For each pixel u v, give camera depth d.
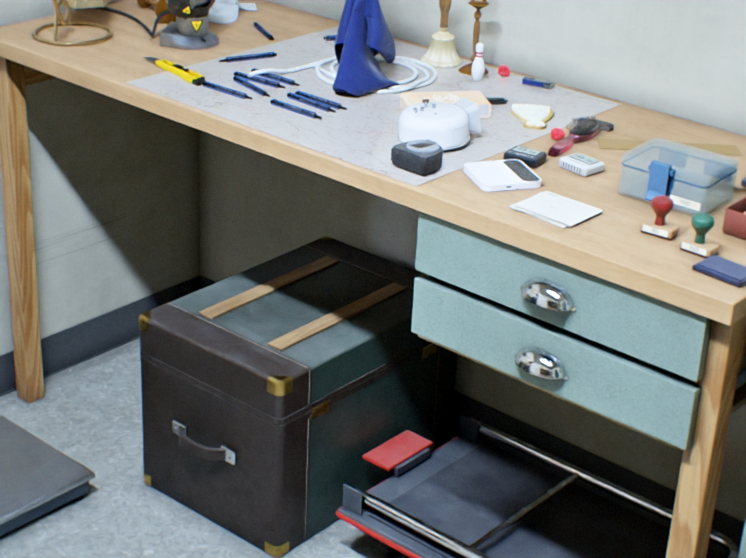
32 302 3.215
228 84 2.703
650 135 2.548
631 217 2.208
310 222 3.389
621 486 2.998
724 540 2.668
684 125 2.605
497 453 2.976
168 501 2.980
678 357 2.047
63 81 3.188
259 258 3.549
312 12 3.182
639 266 2.047
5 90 2.989
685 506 2.144
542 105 2.669
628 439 2.954
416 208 2.282
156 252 3.575
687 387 2.056
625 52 2.684
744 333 2.038
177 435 2.904
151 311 2.886
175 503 2.975
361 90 2.655
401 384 2.965
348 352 2.784
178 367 2.833
